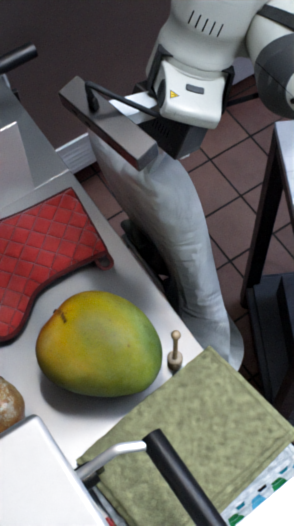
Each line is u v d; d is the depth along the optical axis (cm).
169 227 99.0
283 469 92.5
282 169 132.9
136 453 92.0
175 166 97.9
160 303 103.7
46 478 74.6
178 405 94.7
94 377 89.7
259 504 91.1
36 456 75.6
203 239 101.5
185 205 98.0
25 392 98.2
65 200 107.9
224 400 94.9
